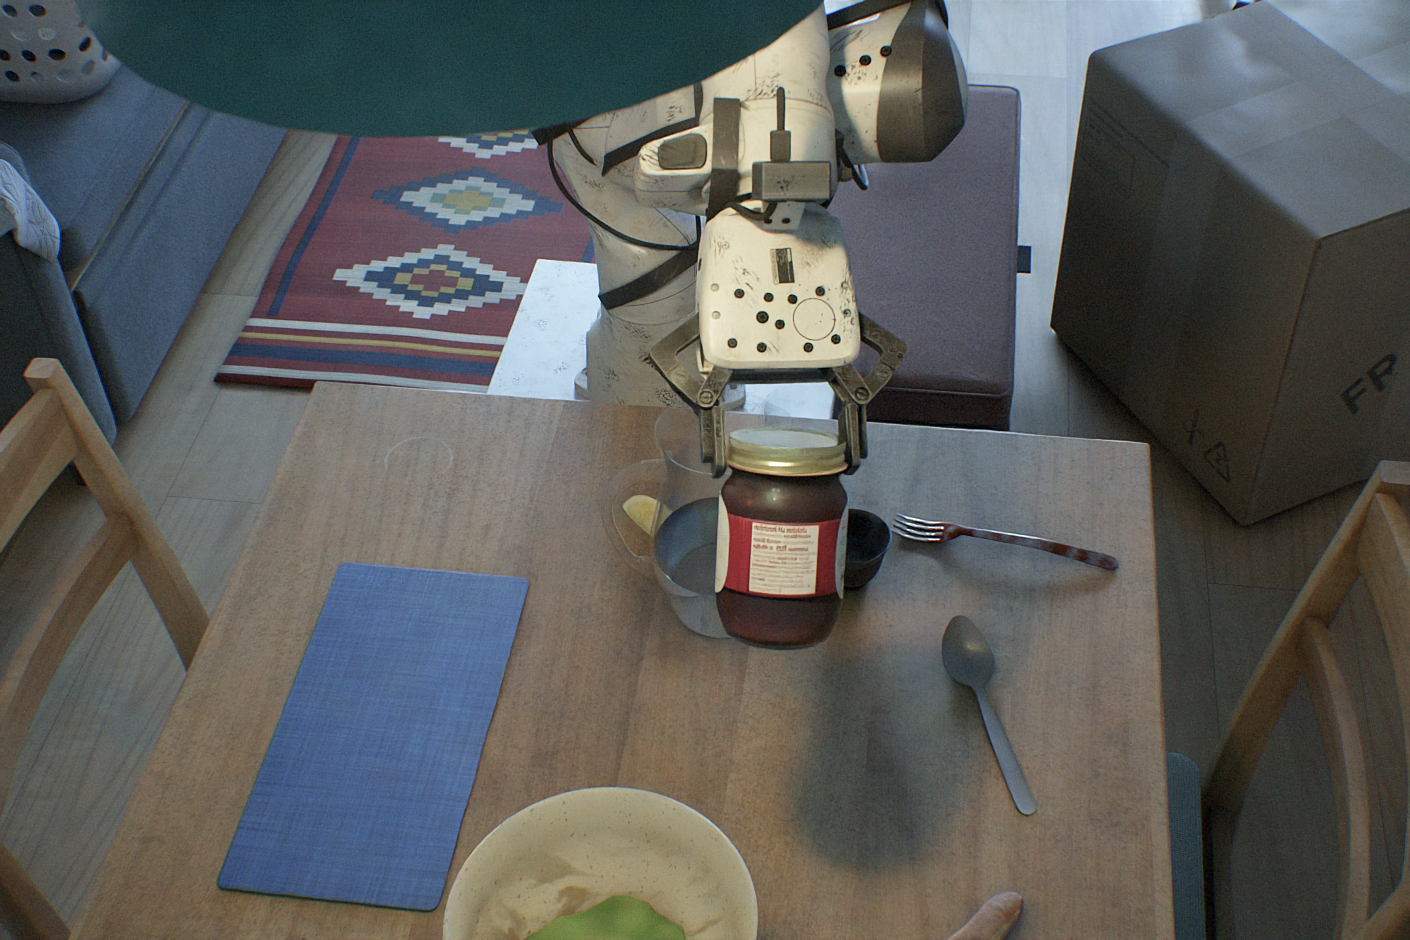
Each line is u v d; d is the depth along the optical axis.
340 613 1.528
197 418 2.830
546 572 1.559
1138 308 2.649
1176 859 1.672
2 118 2.669
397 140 3.362
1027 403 2.798
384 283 3.053
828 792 1.385
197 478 2.733
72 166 2.591
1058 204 3.167
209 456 2.767
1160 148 2.470
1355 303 2.343
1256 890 2.166
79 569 1.629
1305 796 2.260
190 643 1.806
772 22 0.634
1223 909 1.668
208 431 2.808
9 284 2.423
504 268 3.073
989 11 3.642
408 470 1.655
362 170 3.295
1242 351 2.444
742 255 1.121
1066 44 3.544
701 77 0.618
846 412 1.115
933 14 1.229
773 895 1.321
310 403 1.725
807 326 1.116
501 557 1.573
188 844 1.368
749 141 1.120
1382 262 2.311
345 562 1.574
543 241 3.124
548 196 3.220
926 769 1.398
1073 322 2.836
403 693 1.464
